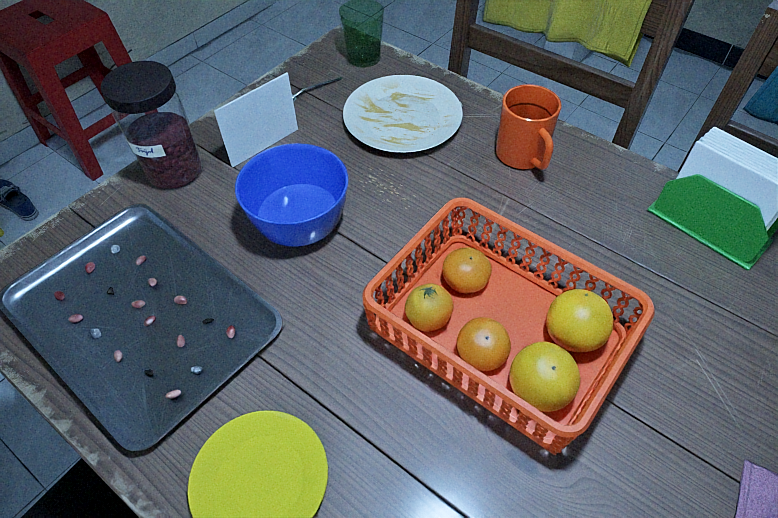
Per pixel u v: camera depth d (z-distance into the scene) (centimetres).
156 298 72.7
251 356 66.2
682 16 92.5
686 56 231.1
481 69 226.5
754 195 70.0
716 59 227.7
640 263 76.1
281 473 59.3
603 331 63.4
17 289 72.8
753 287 73.8
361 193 83.9
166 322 70.6
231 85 221.0
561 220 80.7
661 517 57.3
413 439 62.1
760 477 59.0
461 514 58.0
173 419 61.7
